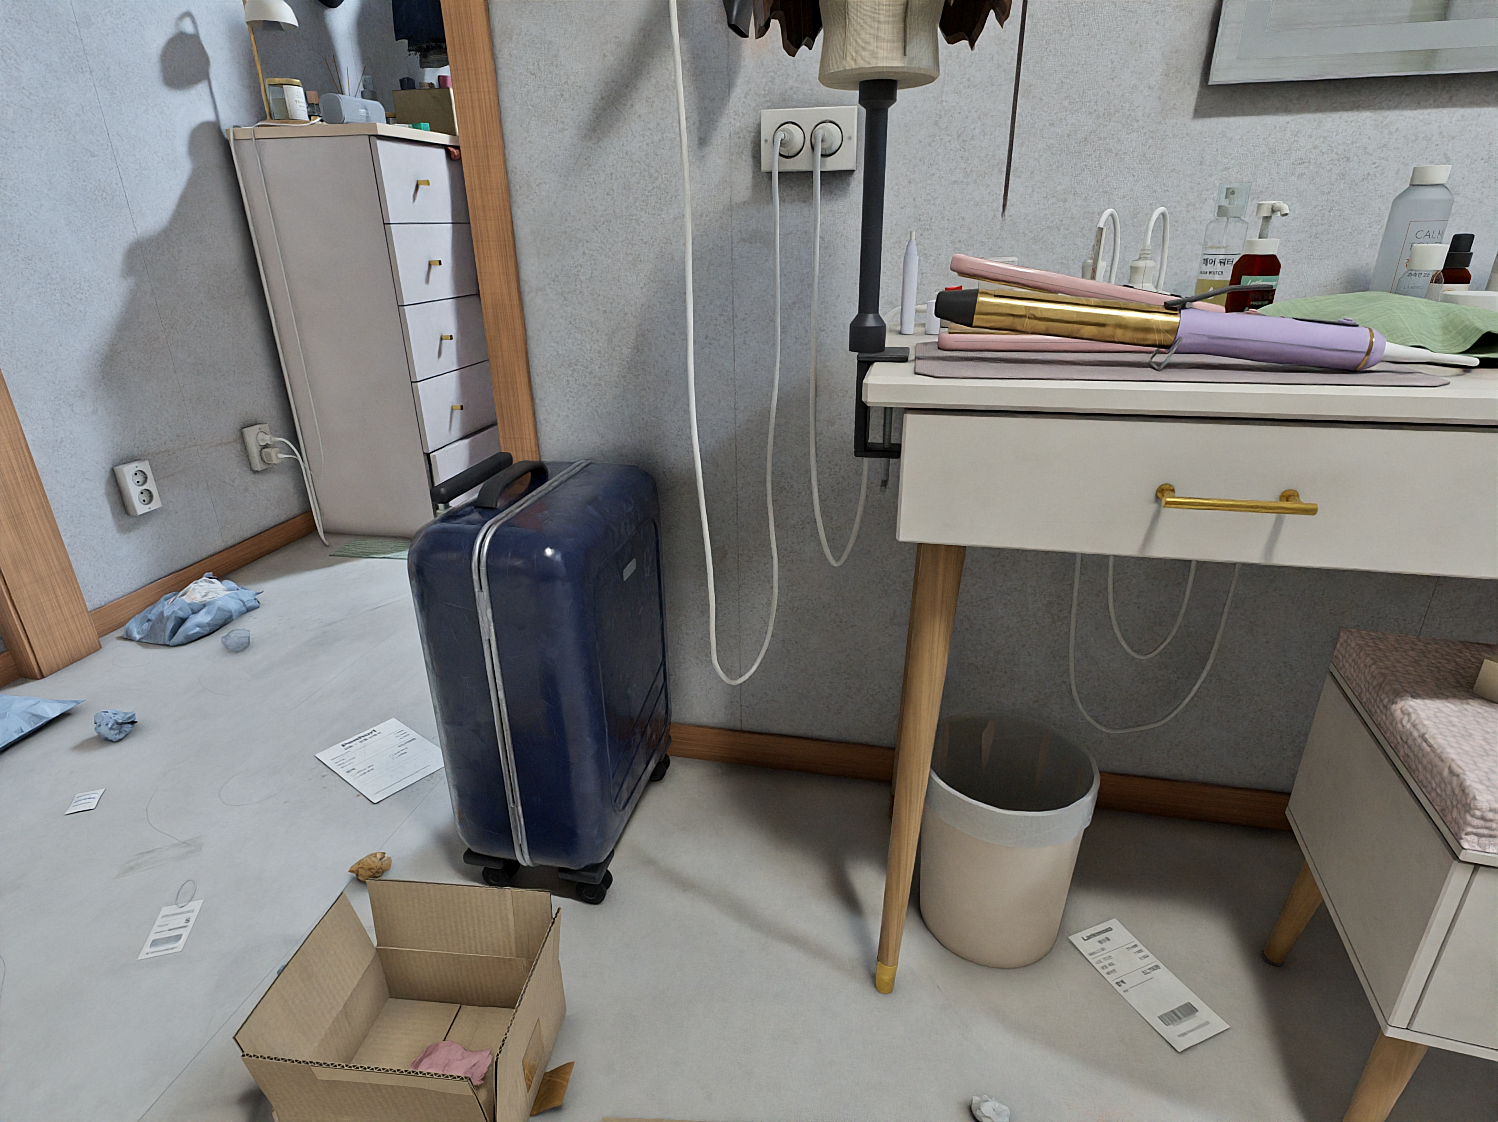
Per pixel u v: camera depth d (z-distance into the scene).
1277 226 0.948
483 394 2.567
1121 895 1.117
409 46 2.432
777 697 1.339
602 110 1.055
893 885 0.918
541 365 1.206
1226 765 1.217
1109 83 0.930
